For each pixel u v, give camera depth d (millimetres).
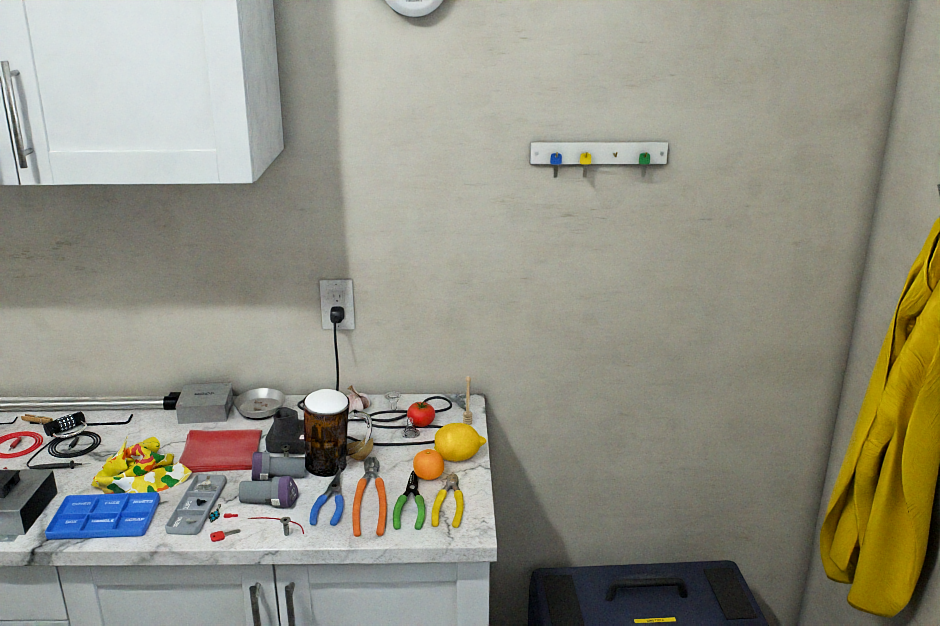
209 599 1531
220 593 1526
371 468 1663
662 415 2014
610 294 1897
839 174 1809
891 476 1567
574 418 2011
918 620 1667
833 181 1814
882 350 1551
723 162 1793
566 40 1693
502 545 2140
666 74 1723
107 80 1418
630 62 1712
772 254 1872
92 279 1852
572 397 1990
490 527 1512
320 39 1680
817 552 2137
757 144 1780
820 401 2012
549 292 1891
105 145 1458
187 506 1560
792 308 1921
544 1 1665
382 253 1848
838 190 1822
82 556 1448
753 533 2148
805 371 1981
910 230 1694
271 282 1865
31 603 1514
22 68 1398
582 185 1803
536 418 2008
